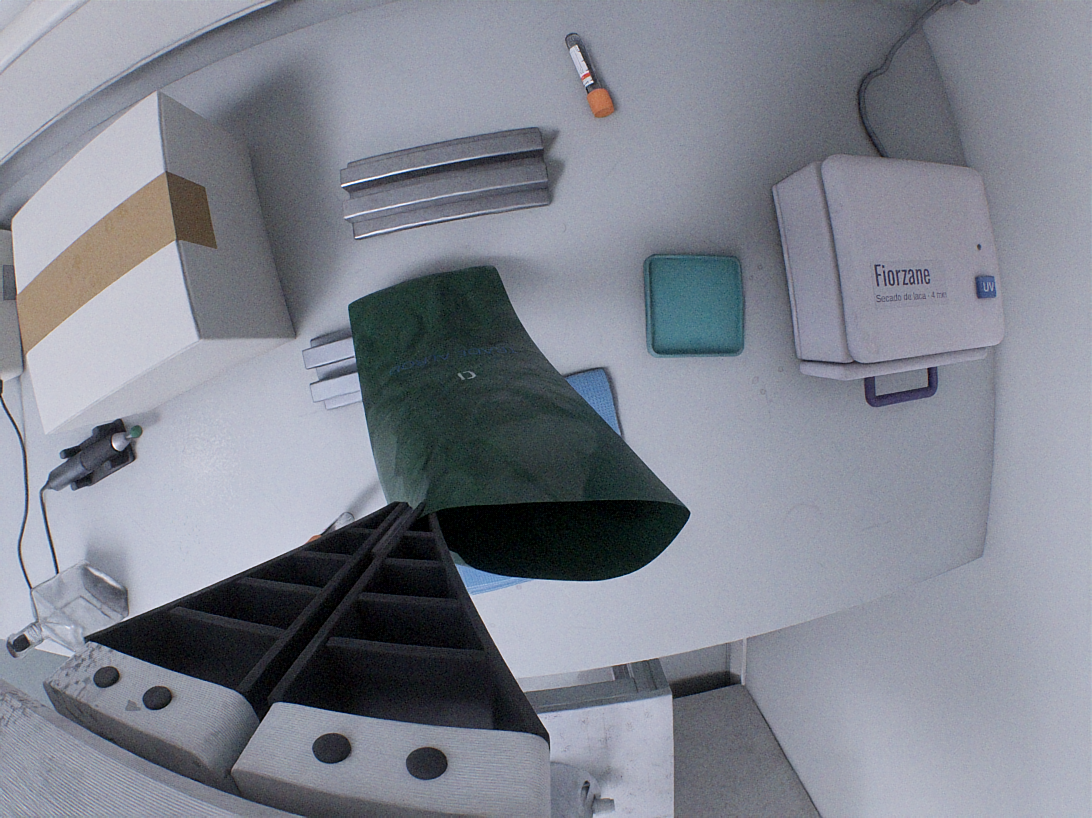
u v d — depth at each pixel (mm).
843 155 267
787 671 1000
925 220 269
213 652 67
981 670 399
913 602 553
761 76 347
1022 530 357
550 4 335
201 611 72
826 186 279
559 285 369
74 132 316
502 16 336
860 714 673
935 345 282
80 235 227
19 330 350
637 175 358
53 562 388
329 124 345
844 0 332
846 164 264
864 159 265
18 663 740
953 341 281
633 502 187
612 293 371
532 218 362
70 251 228
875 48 340
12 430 370
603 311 372
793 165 358
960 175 264
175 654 66
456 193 333
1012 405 368
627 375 379
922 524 405
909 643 556
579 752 566
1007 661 358
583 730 561
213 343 261
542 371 245
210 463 381
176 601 69
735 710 1203
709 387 382
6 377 335
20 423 369
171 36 234
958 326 279
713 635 413
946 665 467
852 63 343
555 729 559
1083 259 247
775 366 381
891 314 277
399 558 103
